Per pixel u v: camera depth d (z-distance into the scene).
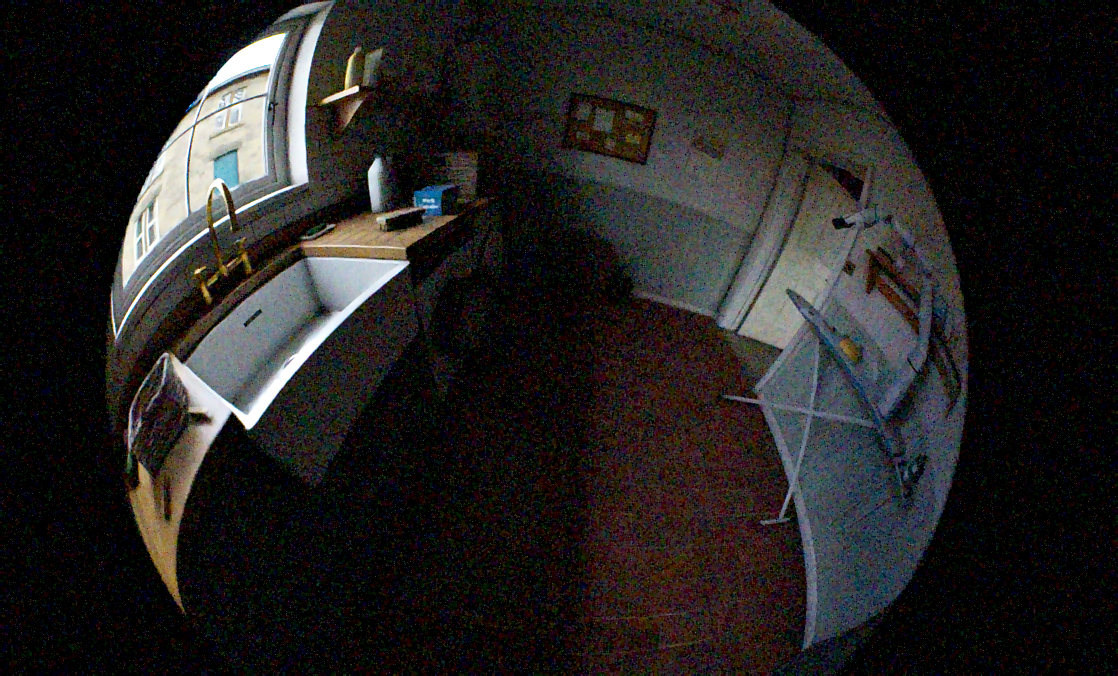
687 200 1.854
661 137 1.541
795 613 0.538
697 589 0.787
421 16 0.509
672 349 2.005
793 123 0.941
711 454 1.320
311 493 0.429
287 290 0.634
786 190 1.357
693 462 1.276
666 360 1.890
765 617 0.595
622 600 0.777
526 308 2.142
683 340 2.128
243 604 0.133
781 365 1.502
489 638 0.638
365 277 0.699
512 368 1.634
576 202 2.069
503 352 1.728
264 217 0.527
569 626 0.698
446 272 1.090
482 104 1.282
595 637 0.664
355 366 0.526
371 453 0.698
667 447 1.337
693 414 1.530
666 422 1.464
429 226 0.787
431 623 0.643
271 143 0.457
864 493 0.554
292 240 0.691
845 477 0.736
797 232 1.524
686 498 1.122
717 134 1.376
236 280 0.479
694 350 2.045
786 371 1.438
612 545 0.952
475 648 0.600
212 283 0.366
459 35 0.895
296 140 0.527
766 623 0.566
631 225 2.121
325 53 0.293
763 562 0.829
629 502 1.100
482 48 0.927
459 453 1.179
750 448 1.364
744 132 1.268
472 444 1.225
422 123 1.176
